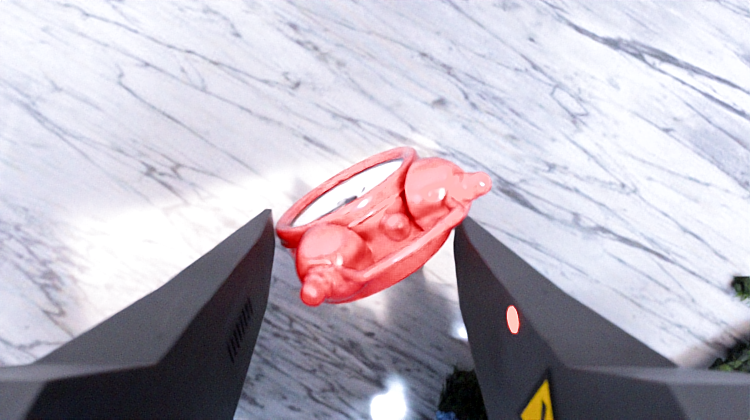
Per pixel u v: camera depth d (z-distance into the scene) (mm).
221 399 97
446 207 106
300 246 105
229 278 95
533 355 83
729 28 169
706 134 165
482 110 157
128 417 66
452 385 140
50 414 52
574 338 80
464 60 157
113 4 146
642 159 162
